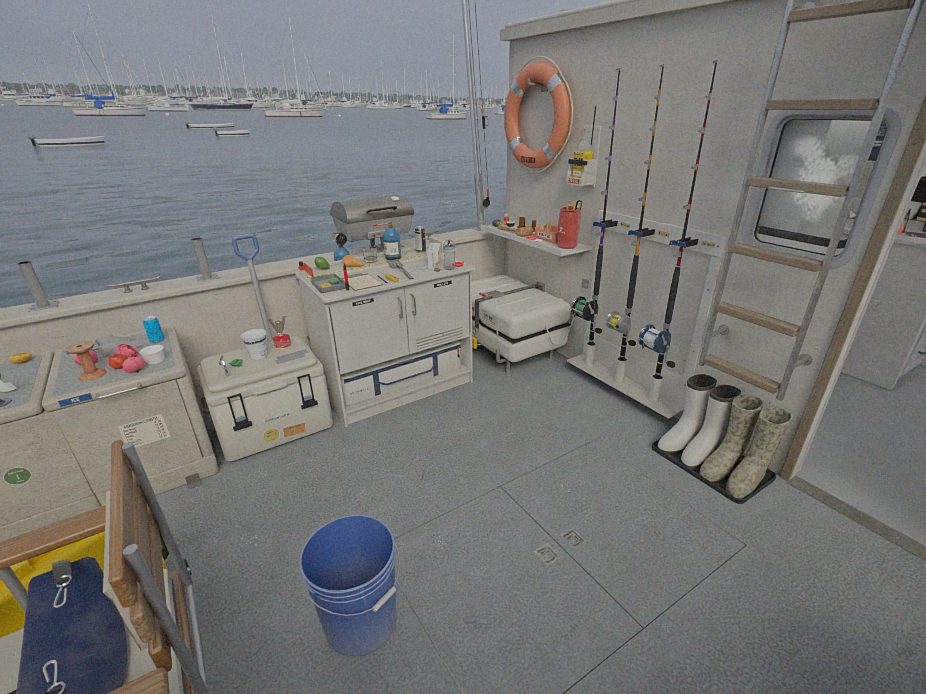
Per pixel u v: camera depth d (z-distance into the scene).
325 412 2.668
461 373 3.087
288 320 3.025
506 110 3.149
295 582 1.868
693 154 2.284
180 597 1.264
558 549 1.983
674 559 1.931
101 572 1.174
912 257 2.746
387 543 1.663
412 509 2.192
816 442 2.565
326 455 2.540
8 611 1.279
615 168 2.678
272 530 2.098
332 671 1.572
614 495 2.248
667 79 2.293
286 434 2.587
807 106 1.724
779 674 1.540
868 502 2.182
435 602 1.783
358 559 1.766
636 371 2.923
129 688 0.840
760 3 1.895
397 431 2.715
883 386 3.030
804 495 2.227
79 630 1.094
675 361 2.685
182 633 1.177
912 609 1.726
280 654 1.624
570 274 3.206
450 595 1.807
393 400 2.896
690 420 2.474
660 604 1.760
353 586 1.814
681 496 2.235
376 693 1.511
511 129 3.170
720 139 2.161
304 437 2.681
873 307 2.964
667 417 2.638
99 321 2.480
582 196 2.936
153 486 2.273
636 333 2.867
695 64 2.165
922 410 2.806
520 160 3.168
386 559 1.712
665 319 2.526
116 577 0.782
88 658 1.055
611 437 2.633
